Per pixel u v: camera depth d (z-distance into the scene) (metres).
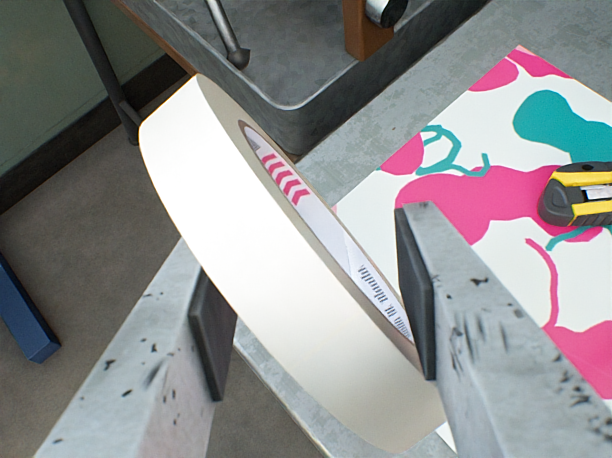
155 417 0.072
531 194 0.266
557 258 0.251
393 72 0.457
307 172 0.291
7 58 1.106
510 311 0.079
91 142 1.405
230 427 1.068
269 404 1.077
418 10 0.420
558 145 0.276
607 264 0.247
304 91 0.485
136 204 1.319
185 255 0.109
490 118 0.288
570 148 0.274
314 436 0.235
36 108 1.231
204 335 0.094
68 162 1.398
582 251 0.251
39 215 1.346
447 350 0.084
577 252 0.251
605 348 0.232
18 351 1.200
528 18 0.314
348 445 0.231
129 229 1.292
